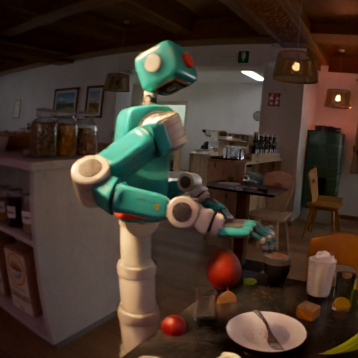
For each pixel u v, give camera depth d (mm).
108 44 5275
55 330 1395
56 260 1427
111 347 1625
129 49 5266
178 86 878
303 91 4666
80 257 1595
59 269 1446
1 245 1587
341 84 5492
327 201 4517
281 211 3635
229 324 761
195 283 2693
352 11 3366
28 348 1371
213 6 4098
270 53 4747
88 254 1656
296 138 4754
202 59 5068
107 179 606
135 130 712
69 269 1516
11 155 1418
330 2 3203
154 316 915
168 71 791
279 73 3274
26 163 1248
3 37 4005
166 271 2852
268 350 667
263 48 4770
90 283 1673
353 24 3780
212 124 9973
